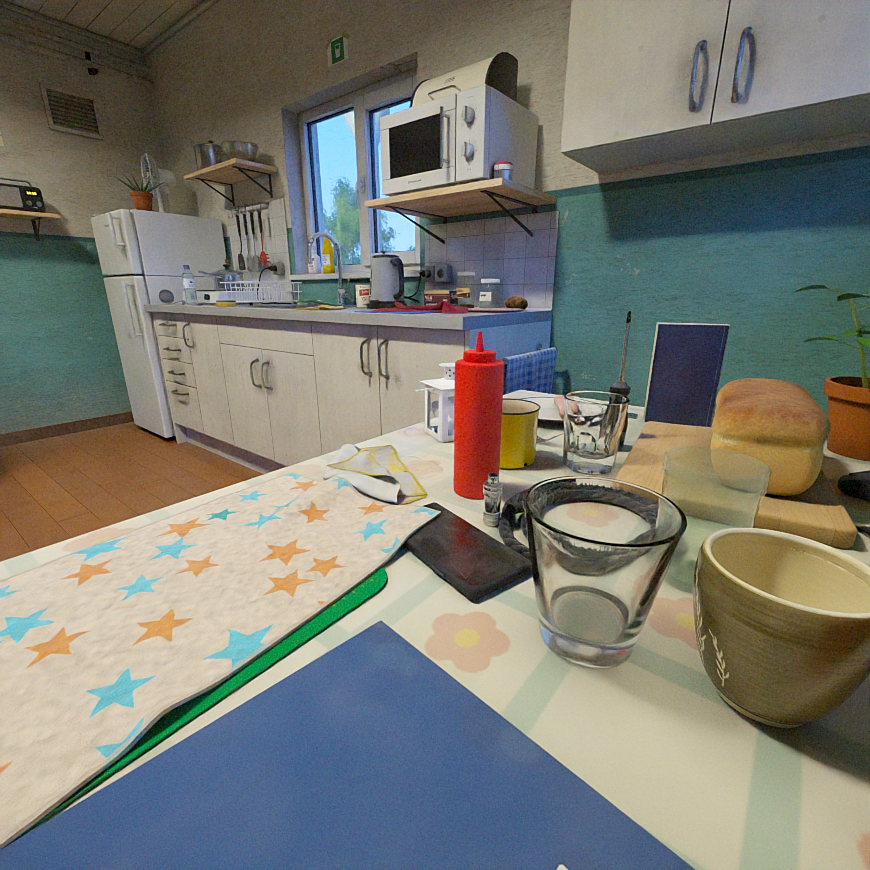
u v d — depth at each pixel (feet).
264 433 7.672
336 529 1.511
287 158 8.535
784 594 0.947
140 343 9.671
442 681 0.867
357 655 0.930
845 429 2.161
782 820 0.688
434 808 0.654
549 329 6.039
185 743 0.749
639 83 3.964
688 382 2.646
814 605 0.907
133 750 0.786
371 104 7.321
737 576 0.975
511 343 5.328
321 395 6.431
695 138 4.085
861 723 0.843
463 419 1.672
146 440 10.382
